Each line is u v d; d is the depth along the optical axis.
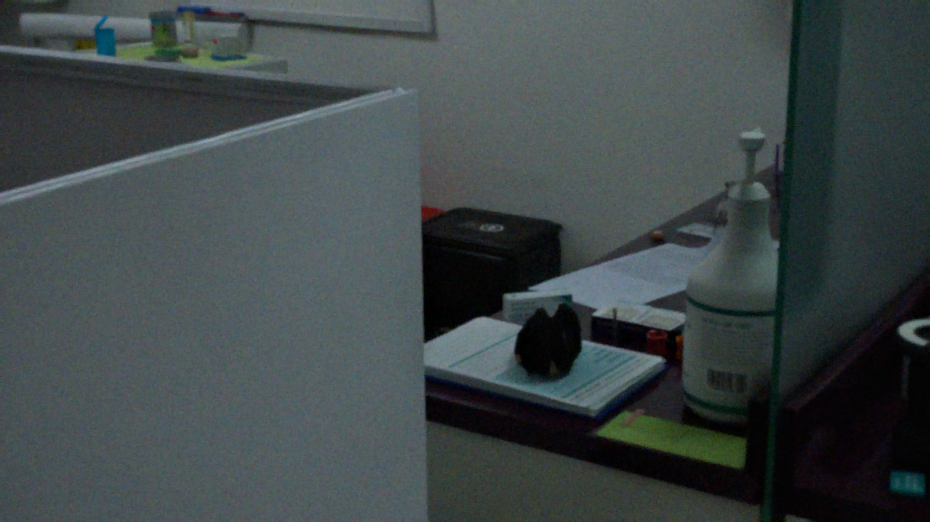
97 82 2.032
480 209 3.796
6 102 2.153
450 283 3.600
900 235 2.027
